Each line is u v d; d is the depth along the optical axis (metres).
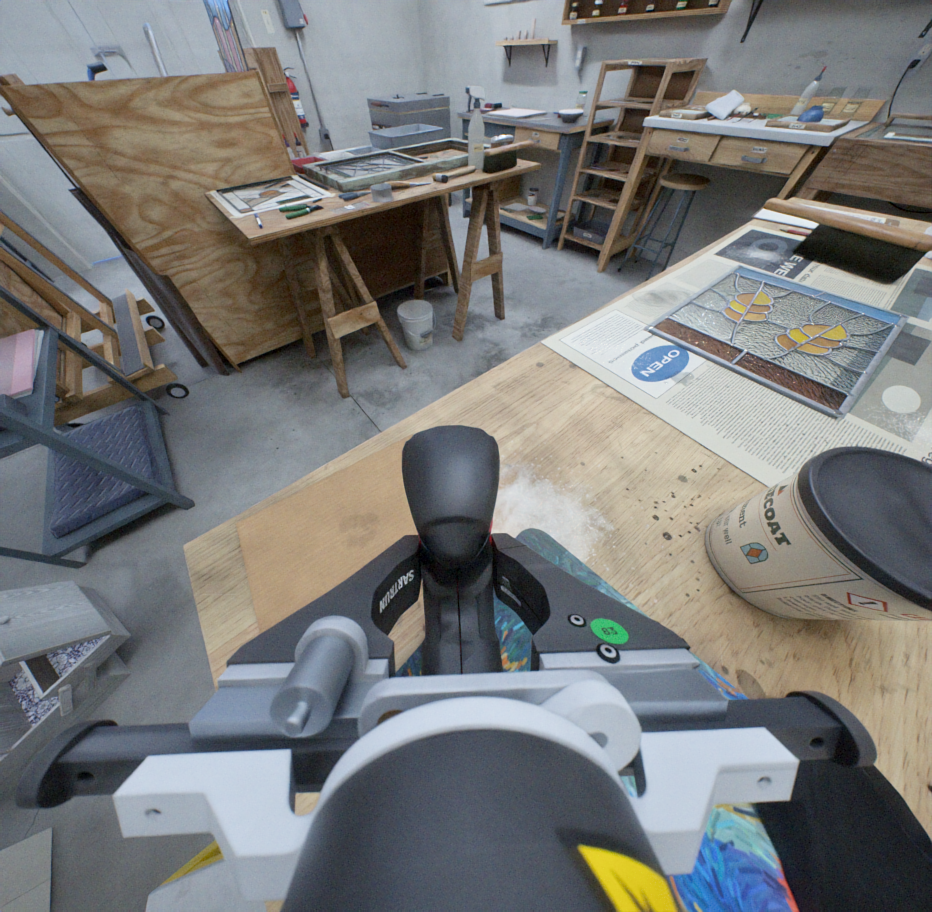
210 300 1.498
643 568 0.279
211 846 0.494
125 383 1.424
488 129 2.588
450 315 2.144
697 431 0.372
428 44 3.126
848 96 1.530
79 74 2.220
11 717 0.803
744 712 0.063
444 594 0.127
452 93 3.209
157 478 1.223
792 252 0.671
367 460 0.354
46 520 1.129
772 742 0.057
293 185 1.270
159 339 1.801
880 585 0.172
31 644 0.710
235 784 0.050
